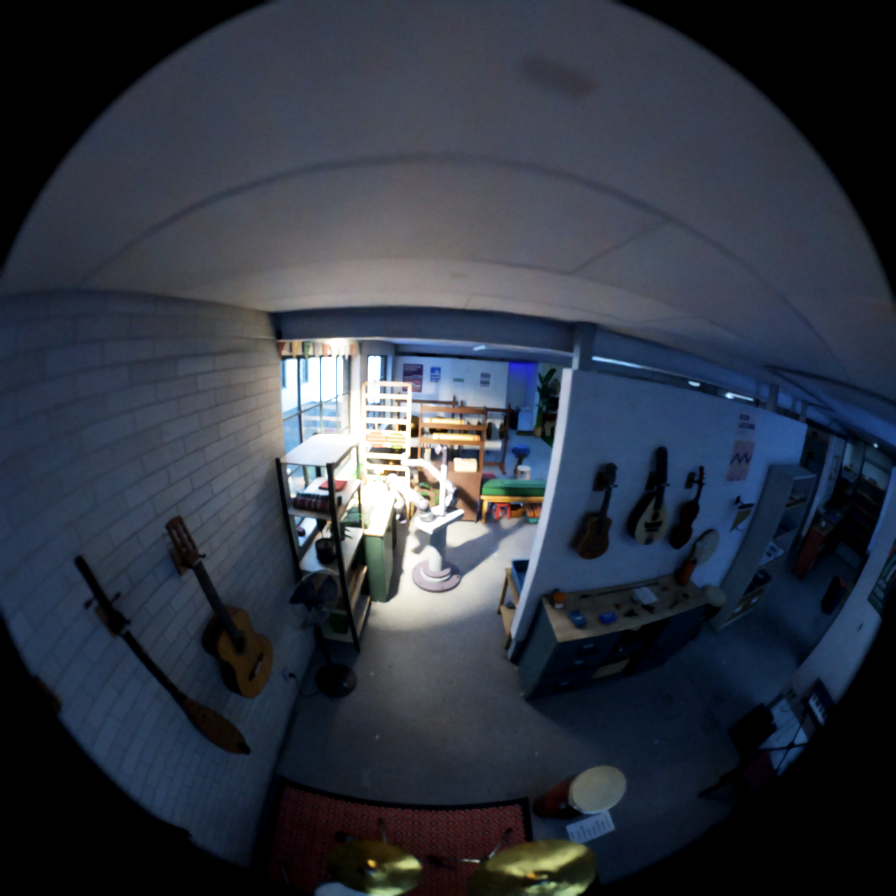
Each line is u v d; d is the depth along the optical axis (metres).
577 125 0.144
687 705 1.114
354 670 1.822
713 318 0.619
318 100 0.118
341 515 1.734
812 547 1.649
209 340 0.913
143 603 0.514
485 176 0.277
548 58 0.066
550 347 1.546
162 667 0.483
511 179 0.276
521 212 0.368
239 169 0.192
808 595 1.356
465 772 1.034
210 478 0.994
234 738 0.581
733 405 1.393
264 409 1.434
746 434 1.452
